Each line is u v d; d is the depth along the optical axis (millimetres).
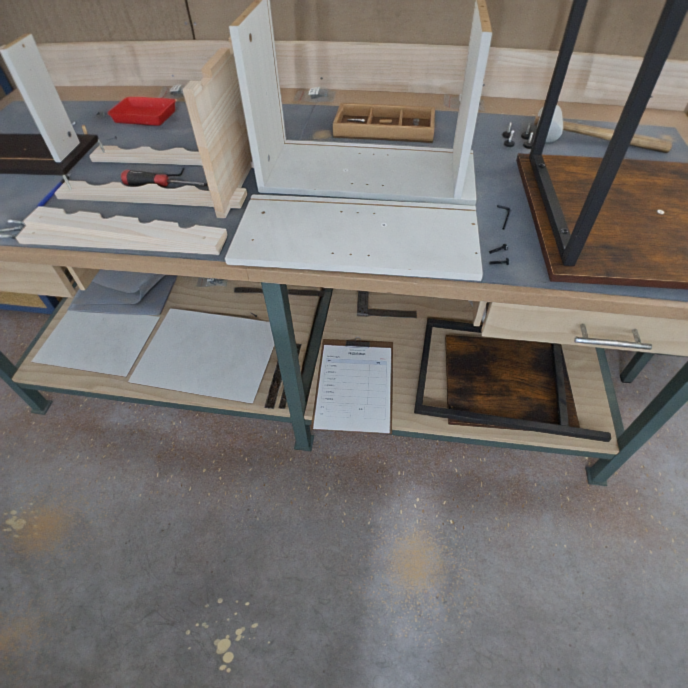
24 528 1333
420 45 1198
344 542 1296
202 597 1213
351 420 1302
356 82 1287
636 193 920
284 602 1202
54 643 1144
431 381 1382
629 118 585
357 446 1483
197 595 1216
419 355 1445
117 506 1374
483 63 724
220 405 1348
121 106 1231
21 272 979
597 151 1061
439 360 1431
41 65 967
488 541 1286
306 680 1091
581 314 836
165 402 1392
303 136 1130
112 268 883
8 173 1068
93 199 974
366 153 1041
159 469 1447
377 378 1390
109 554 1286
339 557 1271
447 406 1327
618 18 1094
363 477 1417
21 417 1577
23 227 930
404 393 1358
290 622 1172
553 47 1169
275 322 1015
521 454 1449
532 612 1169
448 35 1188
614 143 616
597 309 782
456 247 828
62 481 1426
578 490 1369
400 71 1247
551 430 1221
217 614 1186
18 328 1843
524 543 1279
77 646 1140
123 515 1356
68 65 1354
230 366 1414
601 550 1259
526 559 1252
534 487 1380
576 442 1244
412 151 1043
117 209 957
